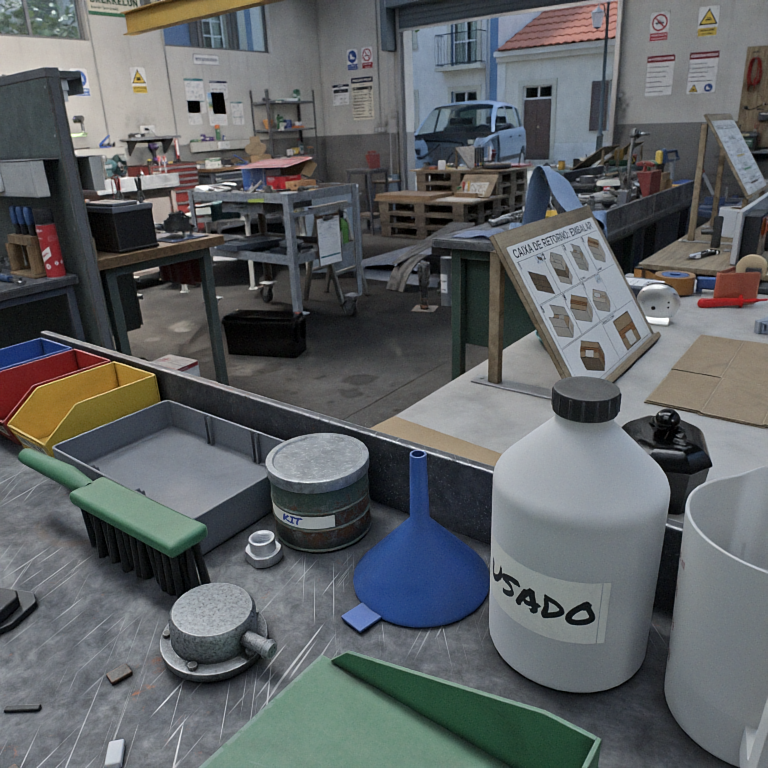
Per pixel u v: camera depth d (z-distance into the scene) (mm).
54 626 521
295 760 397
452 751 398
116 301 2406
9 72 6340
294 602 538
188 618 468
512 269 1104
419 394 3178
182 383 839
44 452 776
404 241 7455
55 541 634
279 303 5002
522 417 1085
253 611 483
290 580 565
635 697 432
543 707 428
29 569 593
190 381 826
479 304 2304
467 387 1220
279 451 629
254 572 577
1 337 2929
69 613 535
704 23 6548
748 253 2003
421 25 8393
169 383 860
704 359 1281
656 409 1090
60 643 503
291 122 9480
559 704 430
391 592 514
